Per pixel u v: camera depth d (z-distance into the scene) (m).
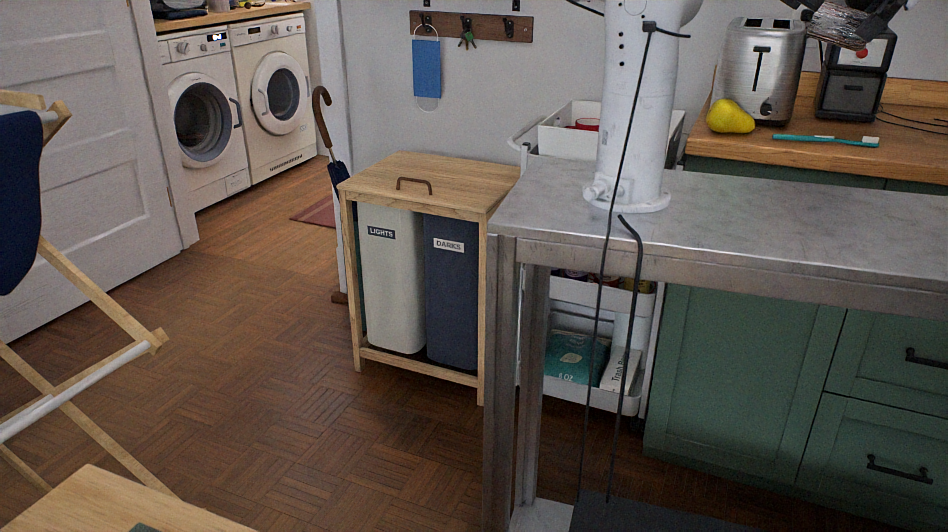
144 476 1.108
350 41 2.114
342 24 2.100
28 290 2.253
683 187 0.994
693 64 1.742
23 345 2.232
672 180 1.021
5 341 2.211
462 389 2.033
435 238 1.799
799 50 1.310
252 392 2.013
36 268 2.265
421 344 2.039
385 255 1.895
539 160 1.107
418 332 2.003
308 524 1.566
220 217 3.236
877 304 0.769
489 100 2.010
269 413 1.926
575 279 1.736
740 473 1.681
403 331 1.990
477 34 1.923
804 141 1.275
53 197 2.286
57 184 2.280
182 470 1.720
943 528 1.526
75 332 2.305
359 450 1.791
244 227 3.129
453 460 1.759
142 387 2.031
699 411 1.588
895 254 0.790
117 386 2.035
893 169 1.183
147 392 2.009
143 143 2.573
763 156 1.260
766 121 1.368
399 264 1.888
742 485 1.686
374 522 1.573
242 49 3.332
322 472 1.717
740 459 1.590
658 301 1.652
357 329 2.036
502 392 0.985
